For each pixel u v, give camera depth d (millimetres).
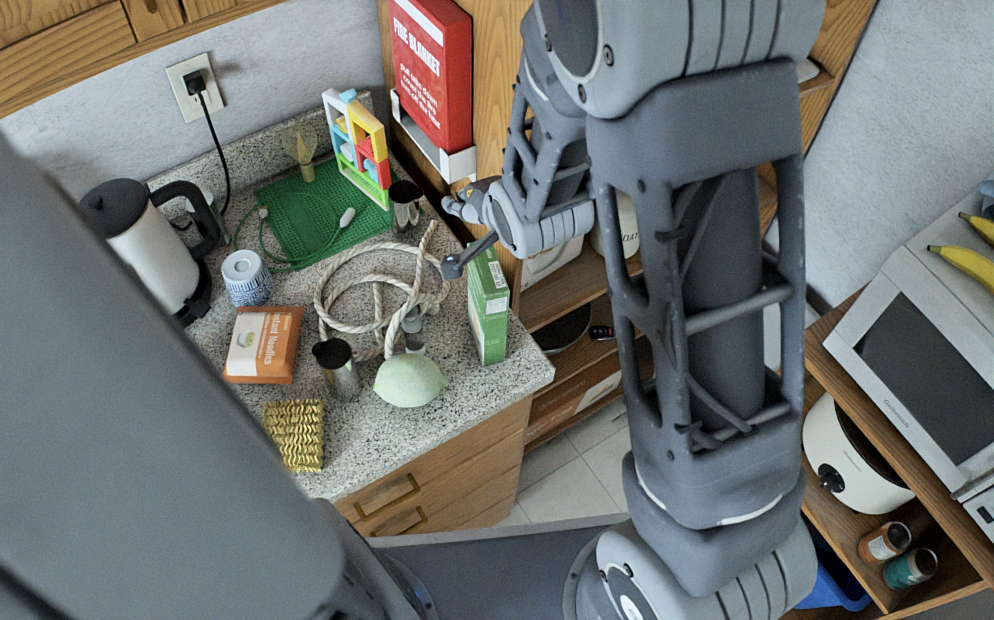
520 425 1149
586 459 1857
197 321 1002
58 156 909
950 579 1012
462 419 929
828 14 1131
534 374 972
